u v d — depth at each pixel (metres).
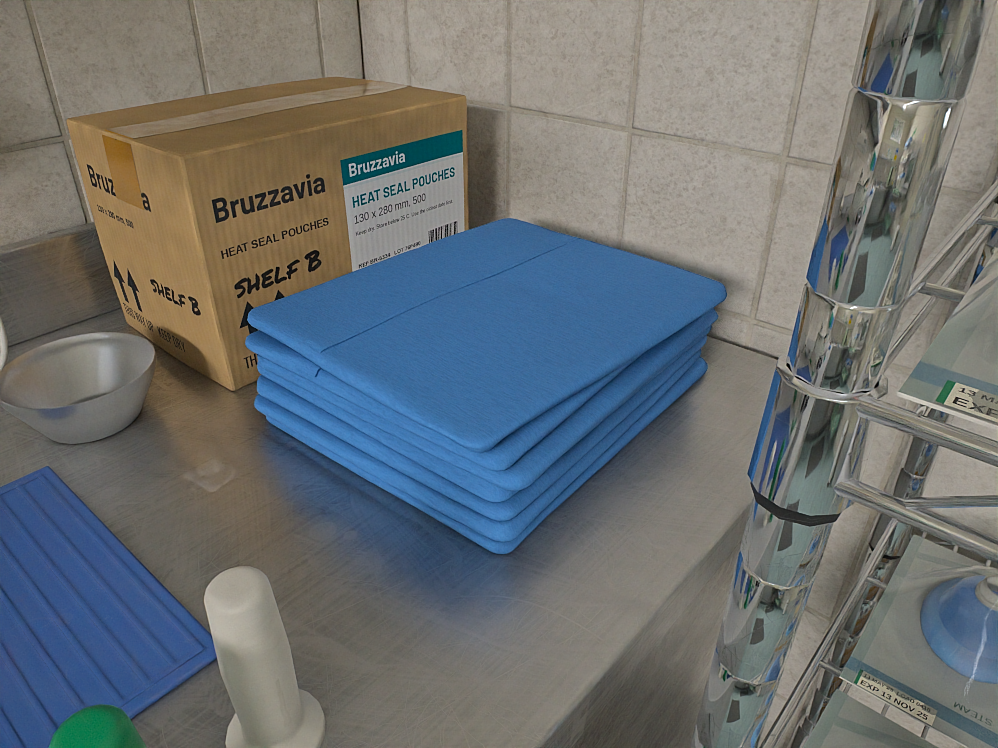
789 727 0.865
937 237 0.552
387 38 0.850
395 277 0.591
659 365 0.532
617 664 0.392
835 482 0.205
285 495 0.498
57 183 0.678
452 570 0.440
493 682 0.373
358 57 0.886
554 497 0.469
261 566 0.442
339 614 0.411
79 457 0.532
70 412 0.509
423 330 0.509
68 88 0.657
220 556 0.448
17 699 0.356
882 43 0.154
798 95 0.579
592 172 0.737
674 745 0.750
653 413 0.567
